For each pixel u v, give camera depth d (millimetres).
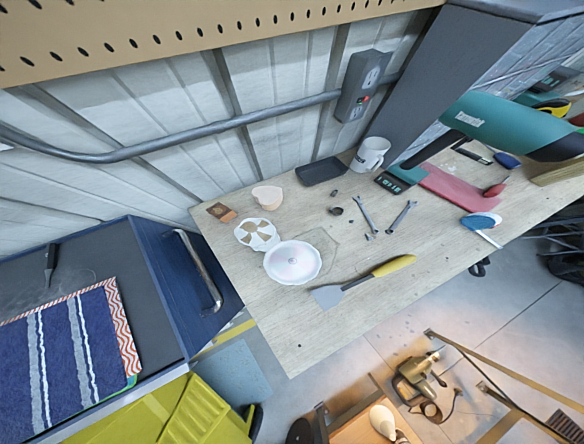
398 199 415
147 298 263
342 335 288
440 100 275
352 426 725
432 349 978
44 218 262
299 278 200
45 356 223
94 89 158
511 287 1129
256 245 227
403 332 1017
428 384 850
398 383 860
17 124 157
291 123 307
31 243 296
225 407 724
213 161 308
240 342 997
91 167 224
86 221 310
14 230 258
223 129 242
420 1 199
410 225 383
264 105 250
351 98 277
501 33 195
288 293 319
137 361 224
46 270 274
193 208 406
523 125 200
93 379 213
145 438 529
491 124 217
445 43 233
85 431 466
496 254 1231
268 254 210
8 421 196
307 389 902
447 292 1117
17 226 254
